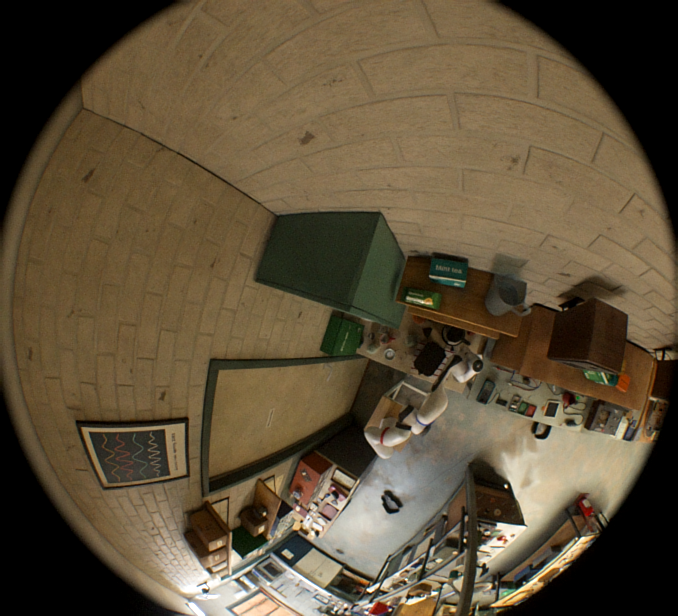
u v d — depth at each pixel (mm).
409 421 944
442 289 674
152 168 328
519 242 357
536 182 182
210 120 256
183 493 570
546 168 143
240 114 244
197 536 524
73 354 227
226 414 888
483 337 1716
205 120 253
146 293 437
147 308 448
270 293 875
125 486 293
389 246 629
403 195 407
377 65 124
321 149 335
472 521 736
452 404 1883
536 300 582
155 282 455
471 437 1667
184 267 530
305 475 1418
